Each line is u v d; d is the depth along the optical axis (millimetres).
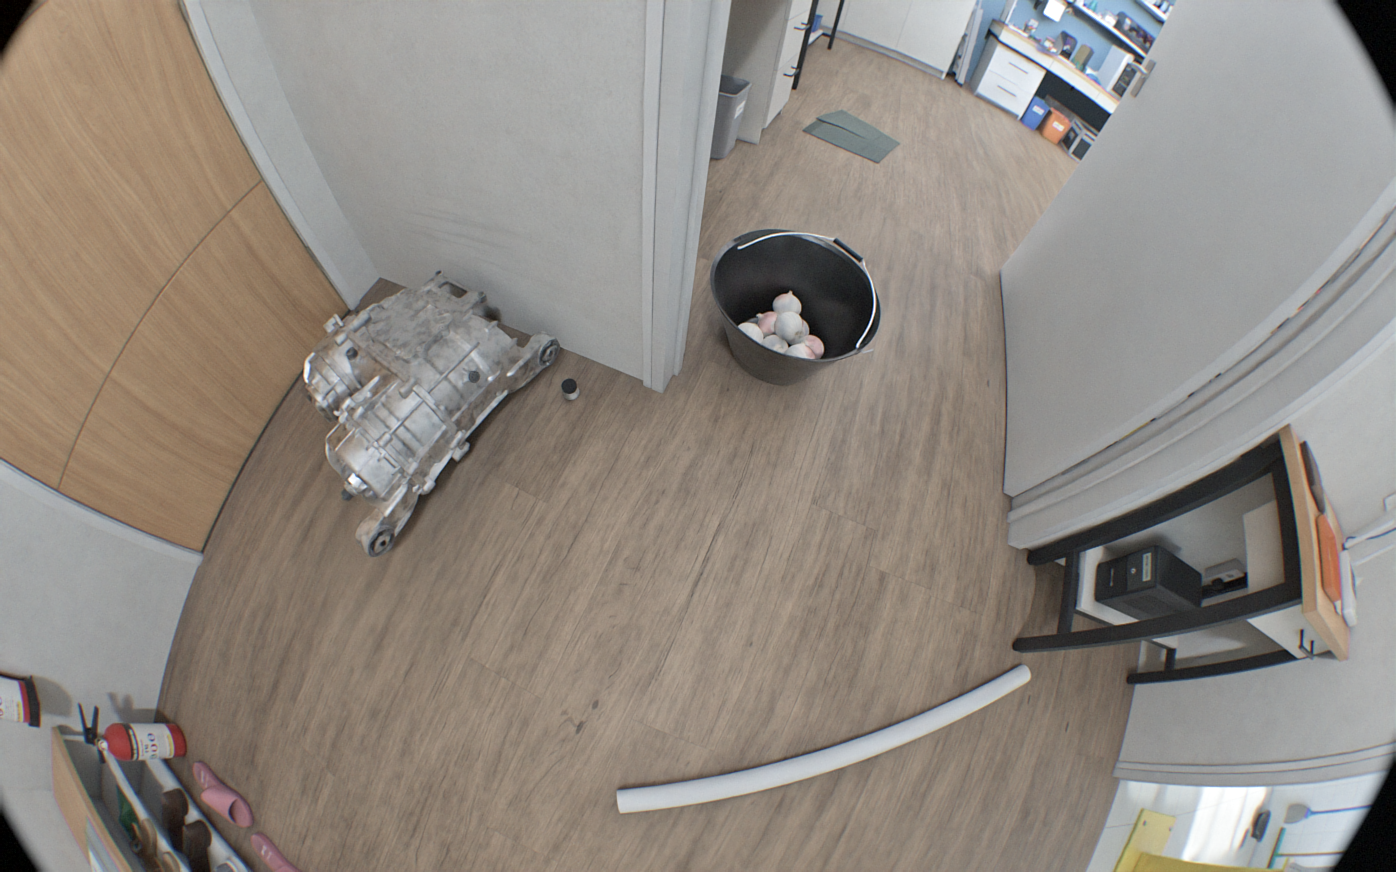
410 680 737
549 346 982
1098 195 793
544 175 622
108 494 412
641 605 861
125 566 462
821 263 1045
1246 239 281
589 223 687
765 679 810
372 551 703
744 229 1354
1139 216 612
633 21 358
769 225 1375
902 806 681
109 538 413
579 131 526
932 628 866
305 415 966
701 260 1273
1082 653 827
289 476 889
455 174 678
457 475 942
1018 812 641
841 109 1920
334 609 773
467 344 822
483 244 845
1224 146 283
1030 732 741
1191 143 383
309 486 886
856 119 1872
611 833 645
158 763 375
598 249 736
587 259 771
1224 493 384
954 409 1123
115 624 401
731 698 790
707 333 1156
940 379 1163
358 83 510
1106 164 744
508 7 363
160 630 568
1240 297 314
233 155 512
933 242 1449
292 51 434
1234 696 370
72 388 281
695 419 1047
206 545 760
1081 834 567
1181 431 468
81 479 326
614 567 890
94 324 312
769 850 641
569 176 608
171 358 556
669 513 948
